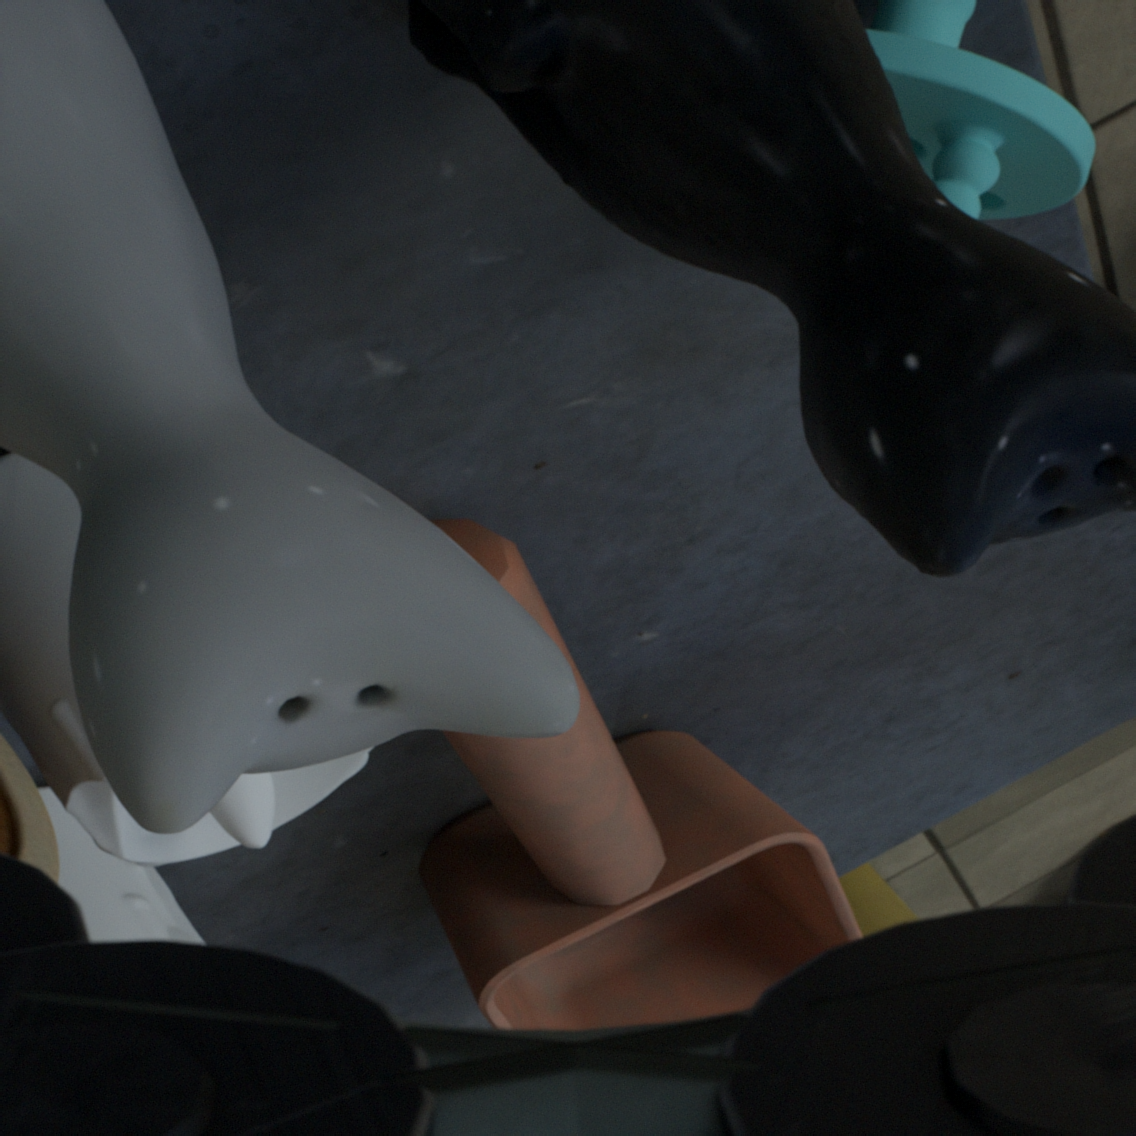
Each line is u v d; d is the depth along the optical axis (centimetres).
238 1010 6.4
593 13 23.3
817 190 23.1
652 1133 6.0
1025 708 59.6
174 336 21.4
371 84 28.4
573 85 24.1
